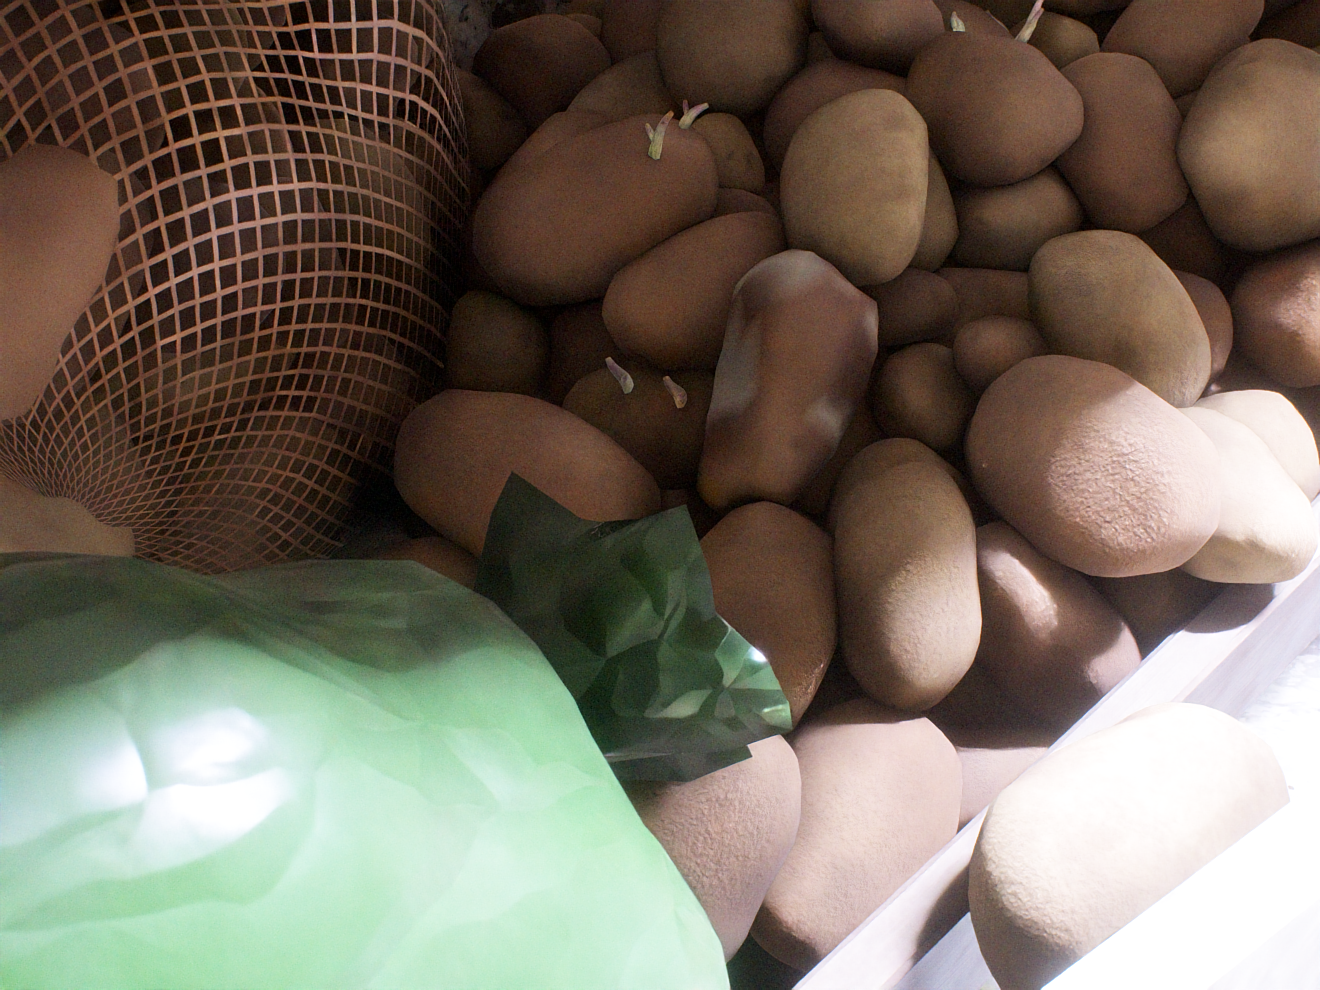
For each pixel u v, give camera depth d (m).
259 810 0.127
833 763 0.394
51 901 0.116
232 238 0.395
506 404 0.461
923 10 0.609
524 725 0.185
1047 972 0.305
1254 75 0.502
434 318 0.526
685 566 0.290
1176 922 0.268
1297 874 0.275
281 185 0.400
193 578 0.164
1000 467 0.418
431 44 0.506
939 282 0.505
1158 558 0.389
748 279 0.462
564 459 0.436
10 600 0.139
